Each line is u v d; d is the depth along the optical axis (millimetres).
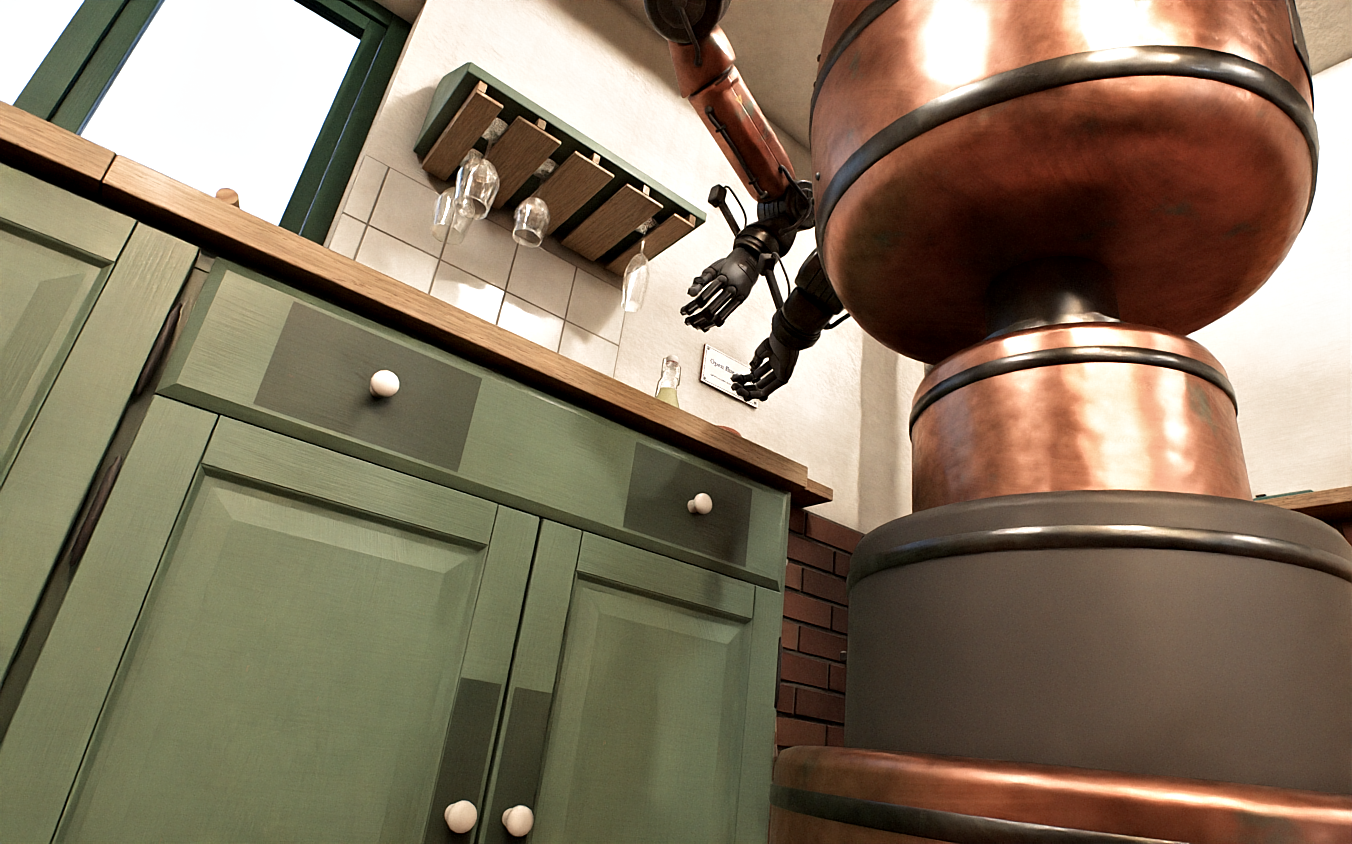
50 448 563
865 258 605
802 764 413
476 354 831
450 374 792
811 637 1874
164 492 604
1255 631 346
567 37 1913
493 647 746
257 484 651
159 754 559
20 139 590
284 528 656
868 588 476
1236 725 329
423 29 1636
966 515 420
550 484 835
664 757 839
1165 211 508
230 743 590
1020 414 467
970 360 510
